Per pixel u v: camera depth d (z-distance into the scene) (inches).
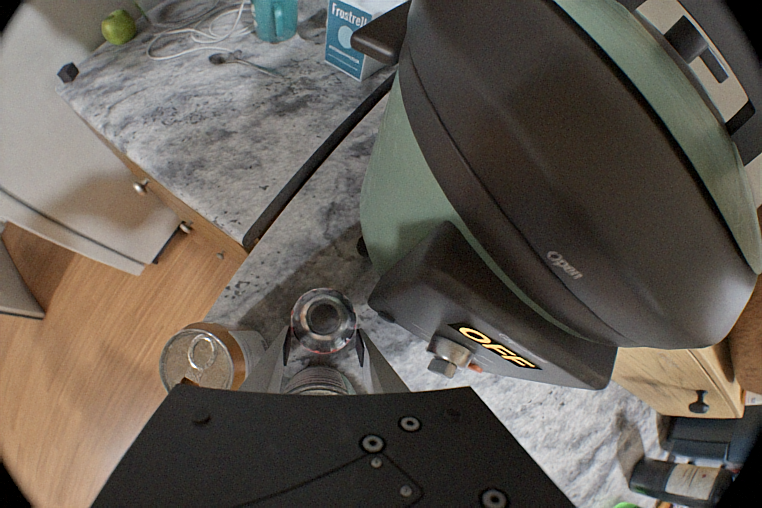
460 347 7.24
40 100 11.80
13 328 29.60
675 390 9.41
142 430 2.10
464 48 2.96
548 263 3.43
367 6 14.07
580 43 2.27
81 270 38.18
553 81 2.46
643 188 2.22
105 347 35.71
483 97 2.93
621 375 11.89
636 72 2.11
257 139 13.52
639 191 2.24
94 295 37.72
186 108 13.33
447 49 3.15
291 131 14.04
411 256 6.15
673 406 10.97
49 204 17.49
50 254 36.89
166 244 42.17
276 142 13.67
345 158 14.09
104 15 12.75
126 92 12.92
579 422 12.07
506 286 4.79
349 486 2.05
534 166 2.77
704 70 6.77
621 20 2.53
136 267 36.08
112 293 38.81
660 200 2.16
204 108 13.54
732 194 2.05
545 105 2.54
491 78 2.81
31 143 12.85
